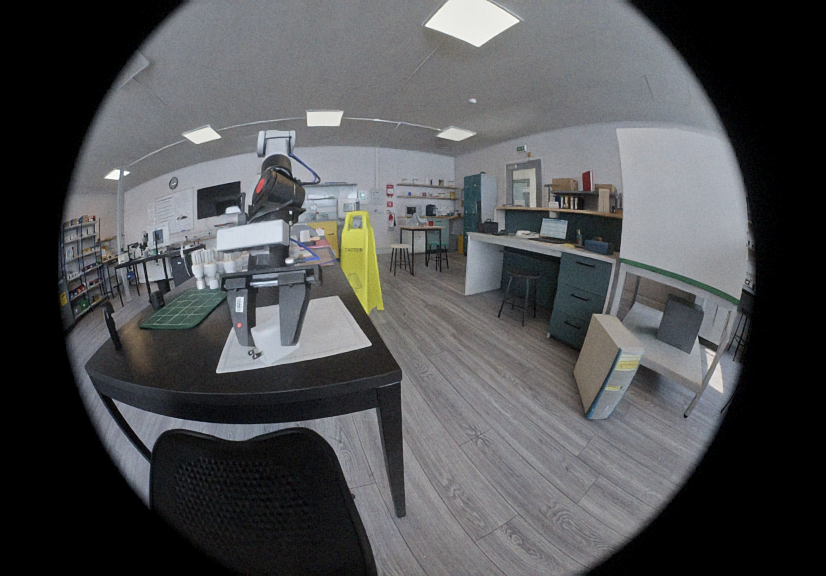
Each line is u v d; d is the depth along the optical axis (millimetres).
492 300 2377
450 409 959
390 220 5205
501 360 1324
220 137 2339
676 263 504
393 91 2231
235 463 228
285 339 220
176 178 2808
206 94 1145
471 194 4499
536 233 1917
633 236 776
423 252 5266
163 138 1369
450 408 966
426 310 2172
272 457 276
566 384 979
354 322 352
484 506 426
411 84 2059
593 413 661
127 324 192
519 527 290
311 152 4201
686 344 492
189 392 138
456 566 185
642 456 272
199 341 238
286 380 204
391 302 2383
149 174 2083
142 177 1958
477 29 949
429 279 3227
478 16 781
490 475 562
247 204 3890
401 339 1650
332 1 608
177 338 226
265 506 164
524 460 592
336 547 119
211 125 1875
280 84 1621
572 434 634
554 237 1704
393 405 250
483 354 1412
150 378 118
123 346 129
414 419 906
